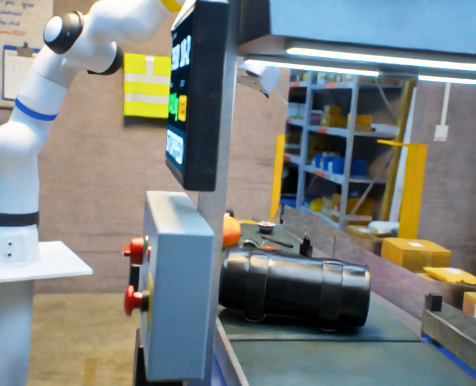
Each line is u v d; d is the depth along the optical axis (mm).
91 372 2773
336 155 6273
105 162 3750
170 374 790
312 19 761
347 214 5675
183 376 794
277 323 1314
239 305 1305
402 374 1119
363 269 1287
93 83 3675
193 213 903
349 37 765
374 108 6216
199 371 798
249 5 867
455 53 814
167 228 783
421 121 4200
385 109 5968
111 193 3782
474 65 843
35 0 3538
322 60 1059
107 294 3833
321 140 6853
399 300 1923
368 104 6367
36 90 1619
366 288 1254
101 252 3817
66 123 3672
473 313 1876
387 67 961
